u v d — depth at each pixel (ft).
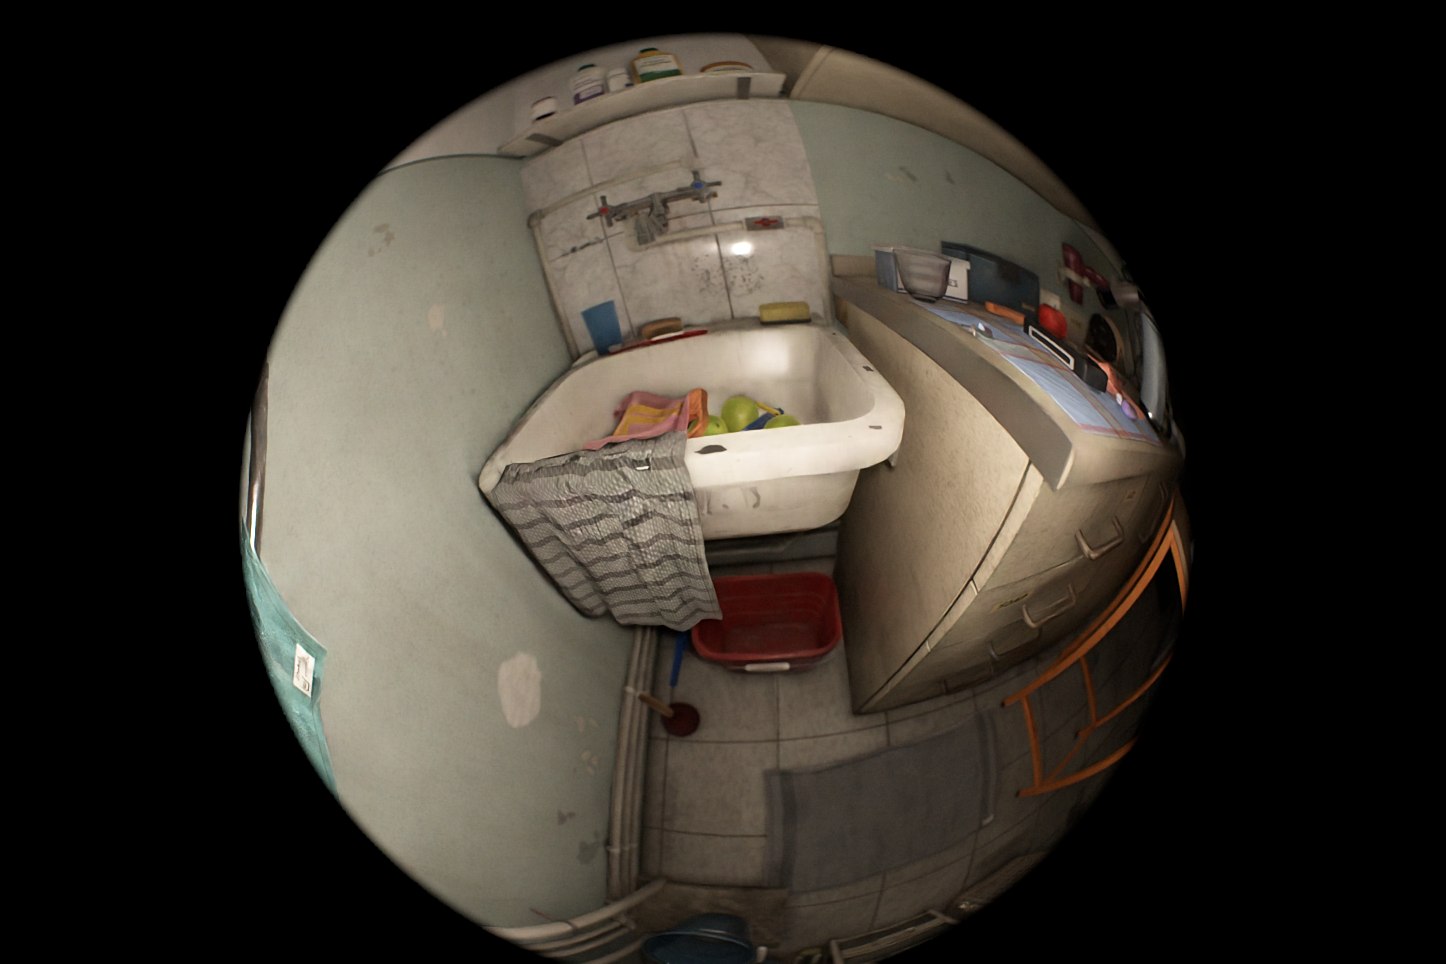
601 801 1.548
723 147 1.001
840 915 0.702
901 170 0.903
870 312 1.258
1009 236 0.921
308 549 0.296
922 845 1.116
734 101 0.633
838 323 1.923
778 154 1.017
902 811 1.518
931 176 0.839
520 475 1.009
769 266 1.659
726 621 3.146
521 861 0.587
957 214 1.023
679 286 1.783
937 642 1.015
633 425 1.786
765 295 1.810
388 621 0.637
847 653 2.756
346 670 0.349
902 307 0.930
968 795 1.320
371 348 0.515
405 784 0.336
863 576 2.190
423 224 0.458
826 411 1.597
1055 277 0.914
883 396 0.958
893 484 1.476
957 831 1.046
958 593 0.873
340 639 0.372
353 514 0.539
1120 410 0.327
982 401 0.626
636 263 1.651
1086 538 0.573
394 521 0.746
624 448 0.947
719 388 1.922
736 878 1.366
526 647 1.418
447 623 0.944
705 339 1.734
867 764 1.993
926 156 0.688
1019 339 0.696
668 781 2.224
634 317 1.935
